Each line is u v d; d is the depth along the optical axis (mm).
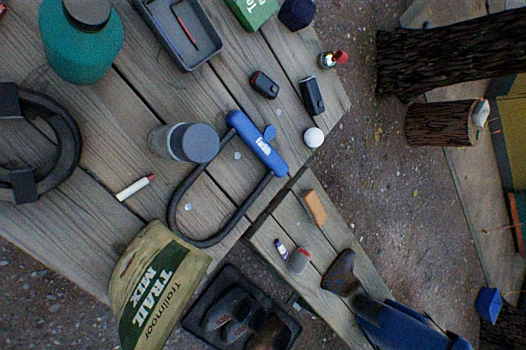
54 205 392
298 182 1084
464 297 3364
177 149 341
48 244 392
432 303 2876
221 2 502
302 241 1125
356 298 1319
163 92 461
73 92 393
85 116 403
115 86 421
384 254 2281
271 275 1636
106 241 433
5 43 347
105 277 437
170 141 356
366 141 2009
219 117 521
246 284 1534
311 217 1120
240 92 541
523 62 1428
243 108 549
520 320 3645
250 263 1549
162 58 455
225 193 555
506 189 3733
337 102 691
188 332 1342
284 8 555
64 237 402
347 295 1141
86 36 255
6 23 346
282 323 1560
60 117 360
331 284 1167
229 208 550
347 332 1351
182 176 492
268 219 1020
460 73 1655
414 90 2041
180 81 475
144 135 451
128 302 348
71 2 222
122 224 444
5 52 348
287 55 594
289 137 617
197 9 462
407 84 1888
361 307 1285
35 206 380
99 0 232
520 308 4722
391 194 2259
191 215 508
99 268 431
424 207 2584
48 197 387
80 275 417
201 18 472
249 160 566
